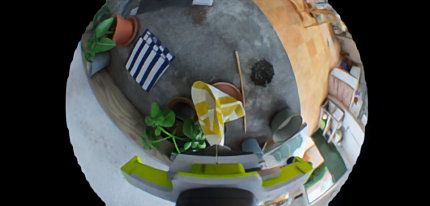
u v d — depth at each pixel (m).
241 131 0.373
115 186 0.075
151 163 0.269
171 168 0.060
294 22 0.669
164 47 0.213
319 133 1.725
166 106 0.286
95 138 0.104
